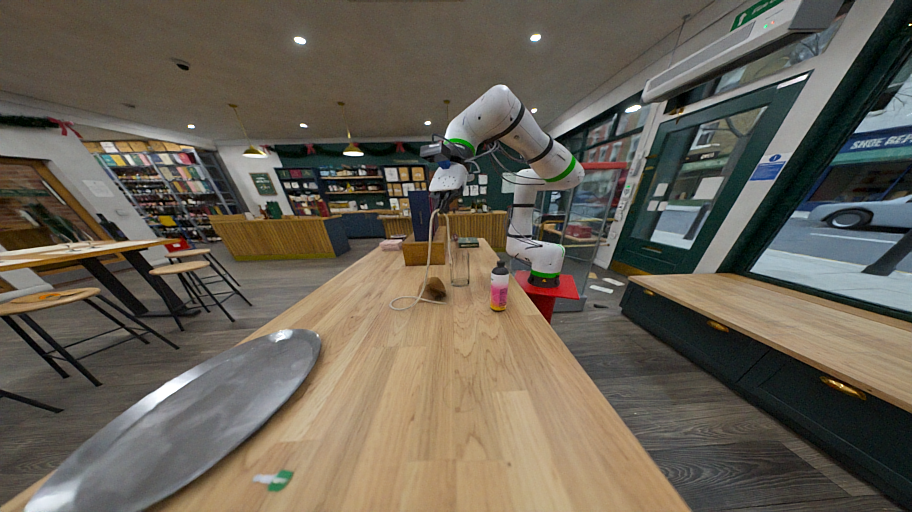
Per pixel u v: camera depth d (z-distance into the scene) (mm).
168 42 1844
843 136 1227
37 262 1270
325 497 262
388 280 945
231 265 3663
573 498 256
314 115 3530
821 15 1120
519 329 578
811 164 1330
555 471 281
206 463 297
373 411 366
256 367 466
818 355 870
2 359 1538
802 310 1189
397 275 1002
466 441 318
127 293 1972
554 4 1575
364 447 314
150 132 3835
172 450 314
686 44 1869
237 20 1639
